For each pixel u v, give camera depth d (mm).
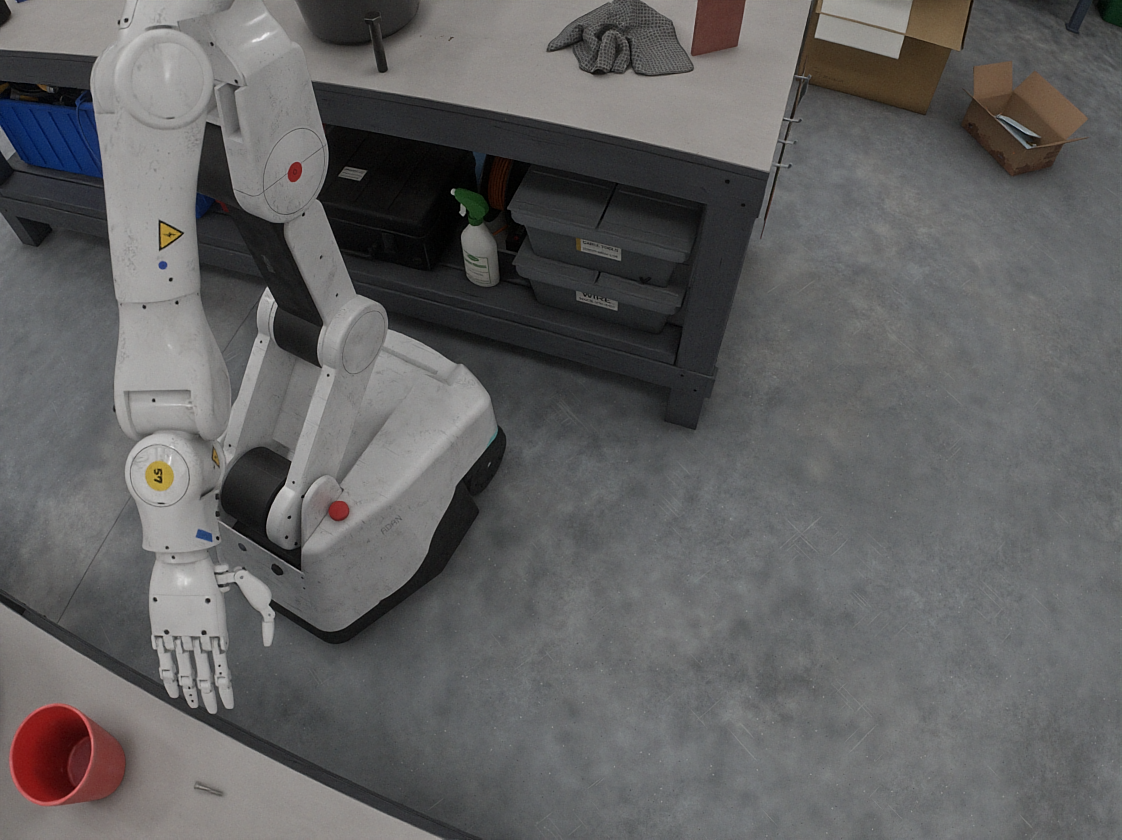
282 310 1346
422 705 1638
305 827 735
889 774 1546
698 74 1392
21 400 2058
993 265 2325
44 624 1422
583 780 1556
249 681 1657
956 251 2353
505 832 1500
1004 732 1580
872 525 1858
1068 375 2099
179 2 552
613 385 2075
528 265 1693
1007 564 1795
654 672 1677
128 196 591
